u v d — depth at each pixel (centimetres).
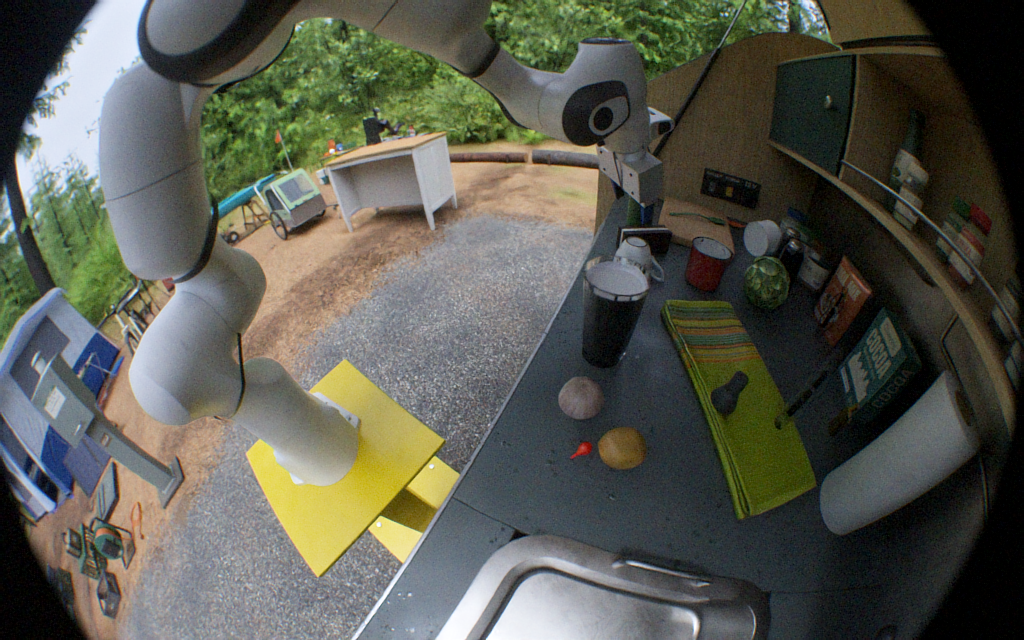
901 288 19.0
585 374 39.9
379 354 170.0
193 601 47.1
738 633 13.1
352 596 75.3
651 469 29.0
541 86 29.3
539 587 28.6
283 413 32.4
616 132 35.0
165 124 8.2
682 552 21.4
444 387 149.4
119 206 7.8
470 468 31.8
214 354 21.6
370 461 45.5
